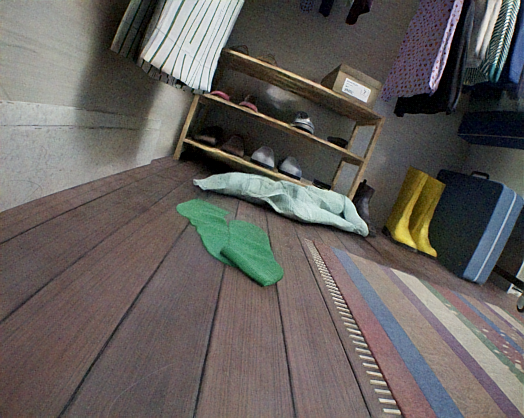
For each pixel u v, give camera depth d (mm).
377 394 256
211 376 216
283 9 1243
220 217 592
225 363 237
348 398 240
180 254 402
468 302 714
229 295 350
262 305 357
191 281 347
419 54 1022
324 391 242
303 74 1328
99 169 539
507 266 1270
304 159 1433
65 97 368
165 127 938
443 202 1301
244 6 1238
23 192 323
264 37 1280
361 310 430
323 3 1046
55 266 257
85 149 456
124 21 368
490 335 511
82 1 300
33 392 132
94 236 346
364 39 1279
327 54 1302
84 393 152
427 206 1275
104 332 212
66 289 236
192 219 533
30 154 314
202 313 295
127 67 516
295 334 320
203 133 1133
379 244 1056
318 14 1249
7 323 167
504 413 250
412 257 1074
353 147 1419
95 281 267
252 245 526
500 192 946
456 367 339
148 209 511
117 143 579
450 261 1123
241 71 1263
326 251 673
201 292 333
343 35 1276
